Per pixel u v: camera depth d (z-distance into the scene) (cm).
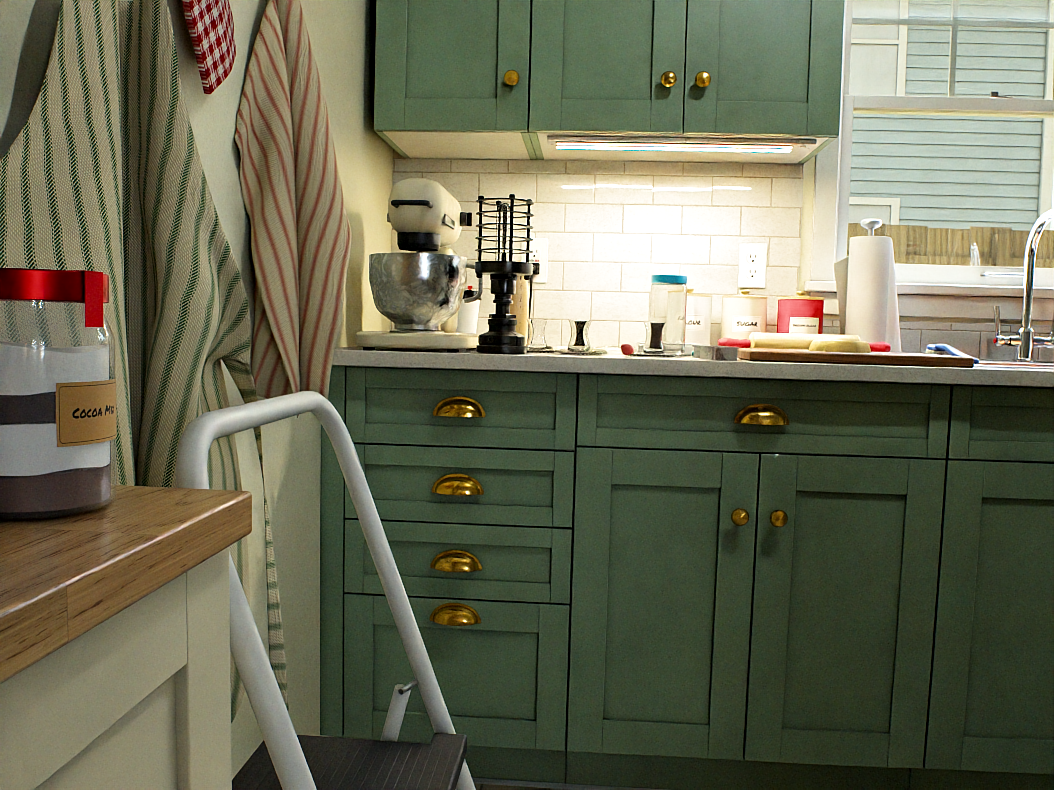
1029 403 161.8
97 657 40.0
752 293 221.7
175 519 46.2
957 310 217.8
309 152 132.6
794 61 186.4
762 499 167.0
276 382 136.7
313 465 169.2
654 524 169.7
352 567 174.3
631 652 172.0
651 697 172.4
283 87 130.6
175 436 87.9
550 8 188.8
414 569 174.1
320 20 163.7
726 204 220.5
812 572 168.1
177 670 48.2
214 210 93.3
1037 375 157.6
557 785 181.0
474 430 170.3
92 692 39.6
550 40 189.3
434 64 192.4
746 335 210.2
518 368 164.9
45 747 36.1
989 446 162.9
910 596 166.2
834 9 184.2
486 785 181.6
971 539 164.5
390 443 171.8
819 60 185.3
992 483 163.4
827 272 219.1
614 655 172.3
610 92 189.9
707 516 168.8
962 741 167.6
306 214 133.0
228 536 51.1
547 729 173.7
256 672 65.5
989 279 222.5
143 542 41.4
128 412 83.1
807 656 169.4
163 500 50.9
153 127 90.3
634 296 224.1
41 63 81.3
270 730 65.6
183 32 109.5
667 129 188.8
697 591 170.1
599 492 169.3
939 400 163.0
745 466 166.7
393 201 167.4
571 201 223.5
